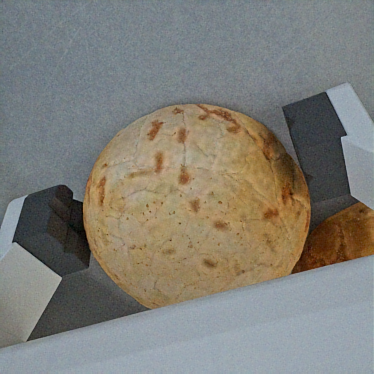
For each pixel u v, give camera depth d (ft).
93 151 0.385
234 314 0.177
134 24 0.309
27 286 0.325
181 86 0.336
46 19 0.314
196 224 0.273
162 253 0.284
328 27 0.297
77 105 0.357
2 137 0.386
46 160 0.397
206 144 0.279
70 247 0.336
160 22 0.306
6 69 0.343
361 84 0.320
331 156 0.268
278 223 0.291
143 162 0.281
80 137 0.377
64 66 0.336
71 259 0.337
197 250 0.279
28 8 0.310
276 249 0.296
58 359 0.197
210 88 0.334
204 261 0.282
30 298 0.329
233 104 0.341
